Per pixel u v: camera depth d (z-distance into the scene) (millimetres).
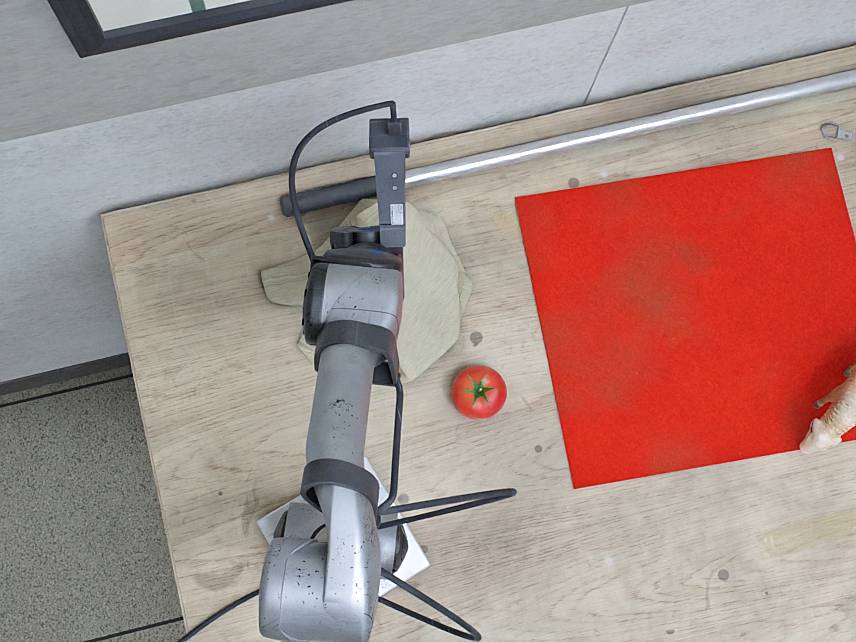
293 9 937
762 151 1380
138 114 1130
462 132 1401
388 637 1253
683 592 1272
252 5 926
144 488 2115
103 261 1542
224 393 1301
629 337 1325
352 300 886
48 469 2116
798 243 1354
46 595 2071
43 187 1249
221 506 1275
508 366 1317
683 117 1364
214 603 1254
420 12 1042
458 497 885
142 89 1055
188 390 1300
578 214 1353
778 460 1305
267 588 774
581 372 1315
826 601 1275
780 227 1357
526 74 1274
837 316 1338
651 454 1298
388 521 1079
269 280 1320
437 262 1289
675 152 1376
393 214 1087
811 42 1395
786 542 1287
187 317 1317
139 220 1338
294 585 775
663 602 1269
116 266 1326
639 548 1280
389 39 1080
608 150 1374
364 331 872
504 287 1336
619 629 1262
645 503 1291
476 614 1261
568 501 1288
